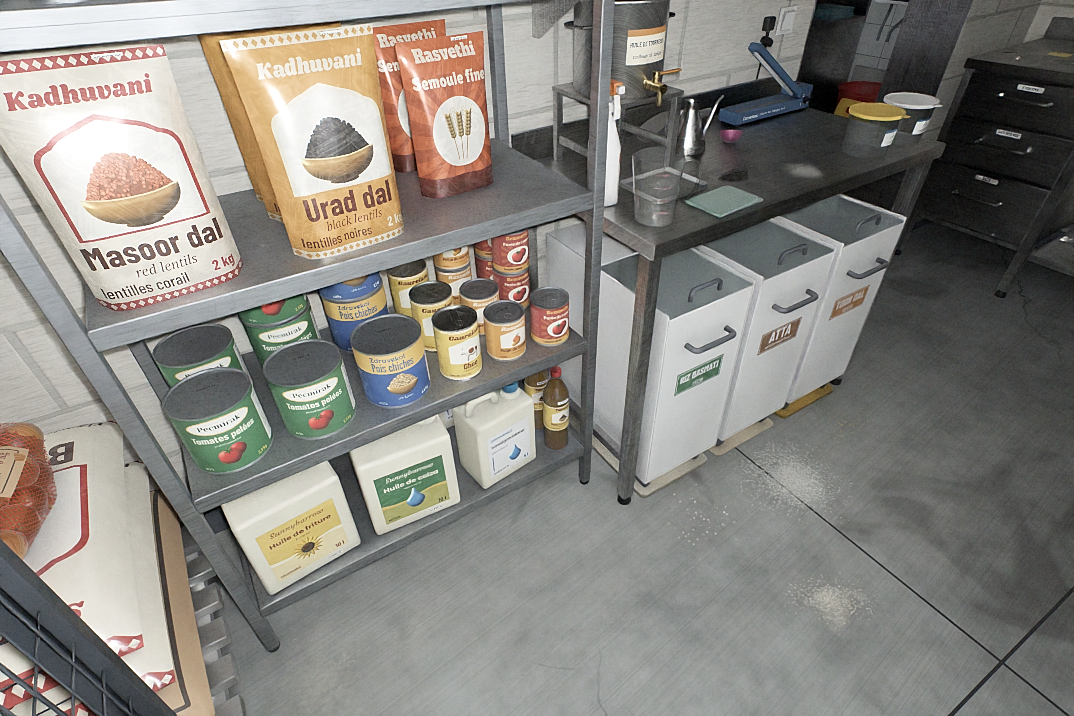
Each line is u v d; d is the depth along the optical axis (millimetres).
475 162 1247
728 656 1451
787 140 1728
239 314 1316
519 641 1488
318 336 1438
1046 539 1699
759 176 1518
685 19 1707
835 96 3525
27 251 790
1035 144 2378
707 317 1474
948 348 2398
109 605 967
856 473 1896
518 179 1323
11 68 750
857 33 3338
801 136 1753
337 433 1265
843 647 1465
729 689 1392
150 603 1128
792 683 1401
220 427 1114
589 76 1401
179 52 1129
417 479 1472
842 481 1871
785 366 1860
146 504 1339
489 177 1295
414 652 1472
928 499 1812
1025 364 2310
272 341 1342
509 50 1470
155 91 830
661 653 1459
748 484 1868
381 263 1080
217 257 961
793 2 1895
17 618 713
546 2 1378
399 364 1255
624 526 1751
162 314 922
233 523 1251
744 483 1871
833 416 2102
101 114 799
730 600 1564
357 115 967
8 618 707
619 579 1617
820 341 1902
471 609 1557
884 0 3112
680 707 1363
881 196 2979
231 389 1151
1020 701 1368
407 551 1699
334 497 1369
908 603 1552
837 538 1708
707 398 1695
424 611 1555
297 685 1418
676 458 1787
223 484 1160
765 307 1602
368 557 1492
